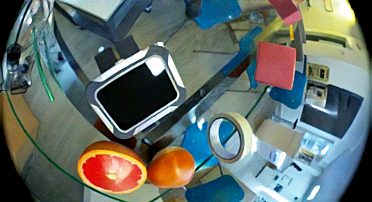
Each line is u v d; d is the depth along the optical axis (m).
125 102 0.116
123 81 0.110
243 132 0.155
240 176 2.605
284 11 0.208
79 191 0.654
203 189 0.571
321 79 0.848
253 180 2.808
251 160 2.568
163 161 0.170
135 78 0.115
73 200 0.570
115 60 0.118
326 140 1.355
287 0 0.179
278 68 0.159
